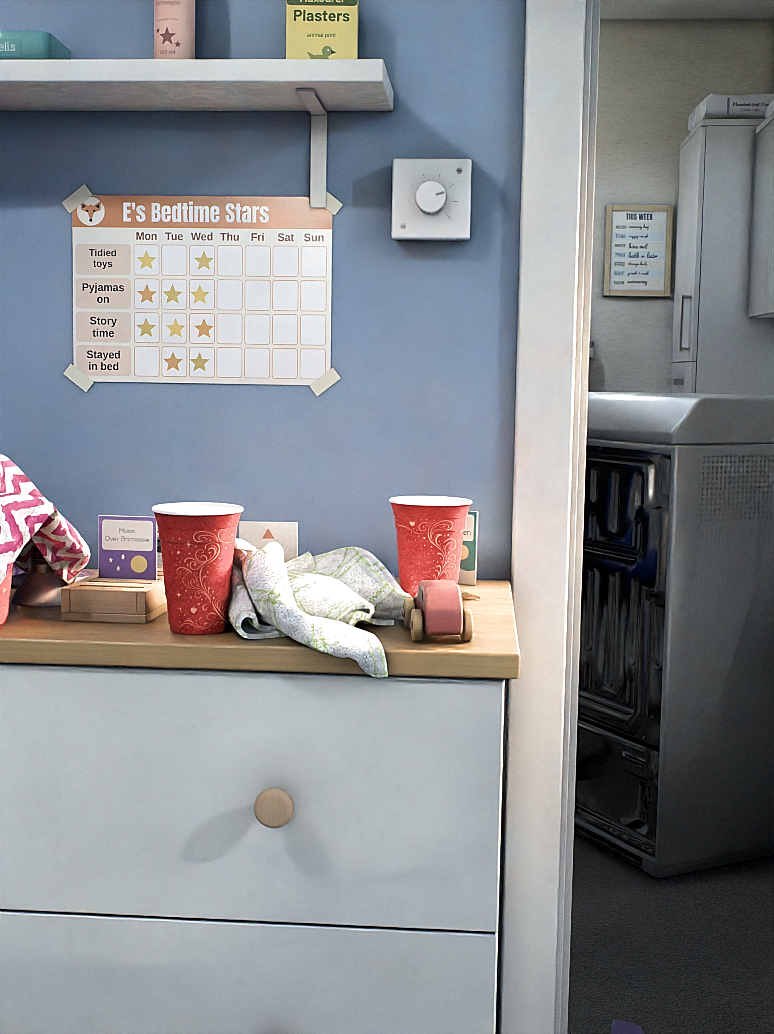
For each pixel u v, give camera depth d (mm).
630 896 2560
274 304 1478
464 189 1422
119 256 1485
